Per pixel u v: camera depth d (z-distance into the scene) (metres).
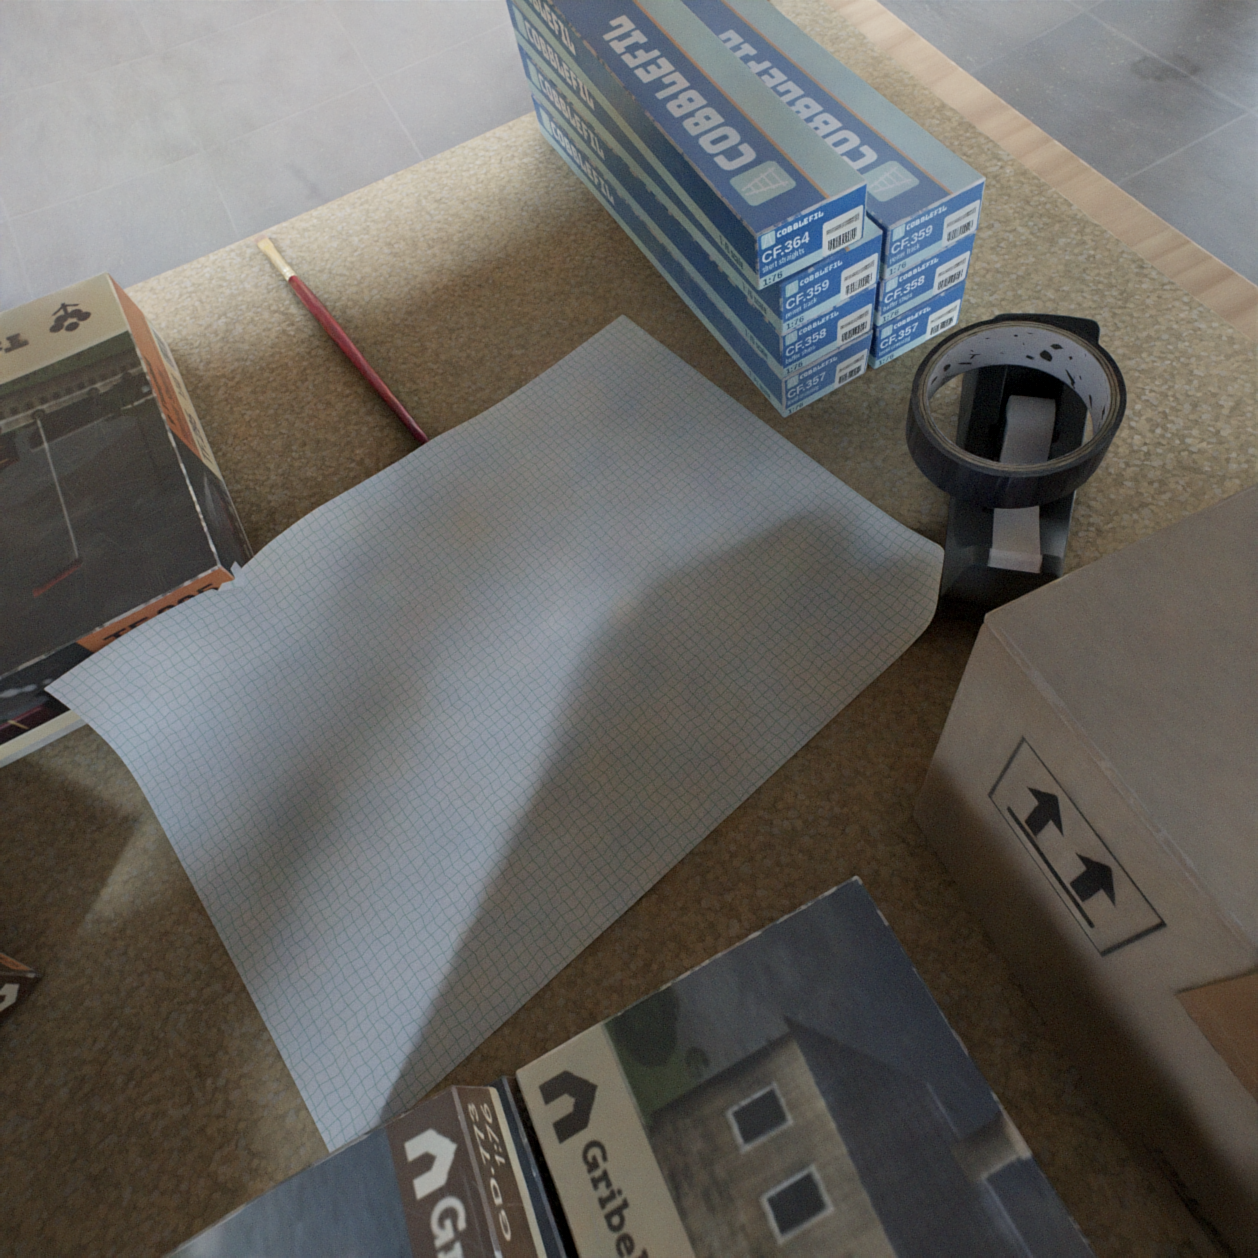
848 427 0.507
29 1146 0.390
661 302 0.577
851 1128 0.243
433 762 0.444
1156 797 0.206
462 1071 0.376
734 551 0.478
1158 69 0.905
